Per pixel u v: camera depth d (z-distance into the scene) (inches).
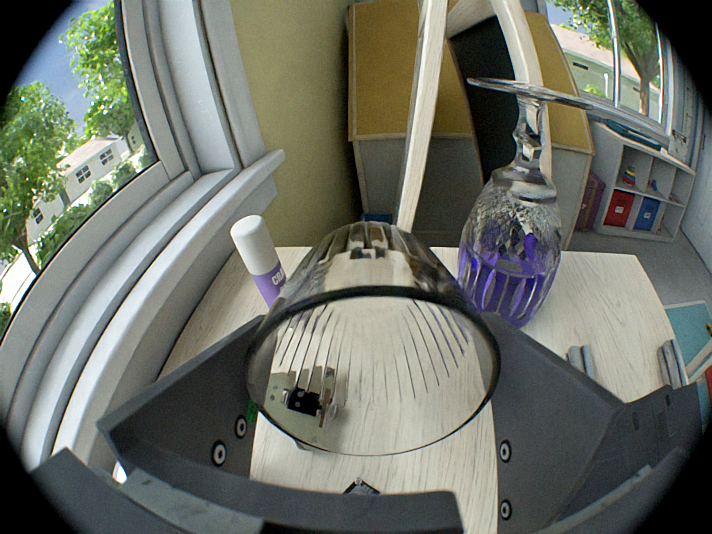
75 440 3.27
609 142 37.58
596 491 2.55
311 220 26.21
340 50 32.23
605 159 41.11
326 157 29.53
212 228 11.01
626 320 6.56
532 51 5.80
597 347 6.36
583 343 6.68
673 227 38.32
